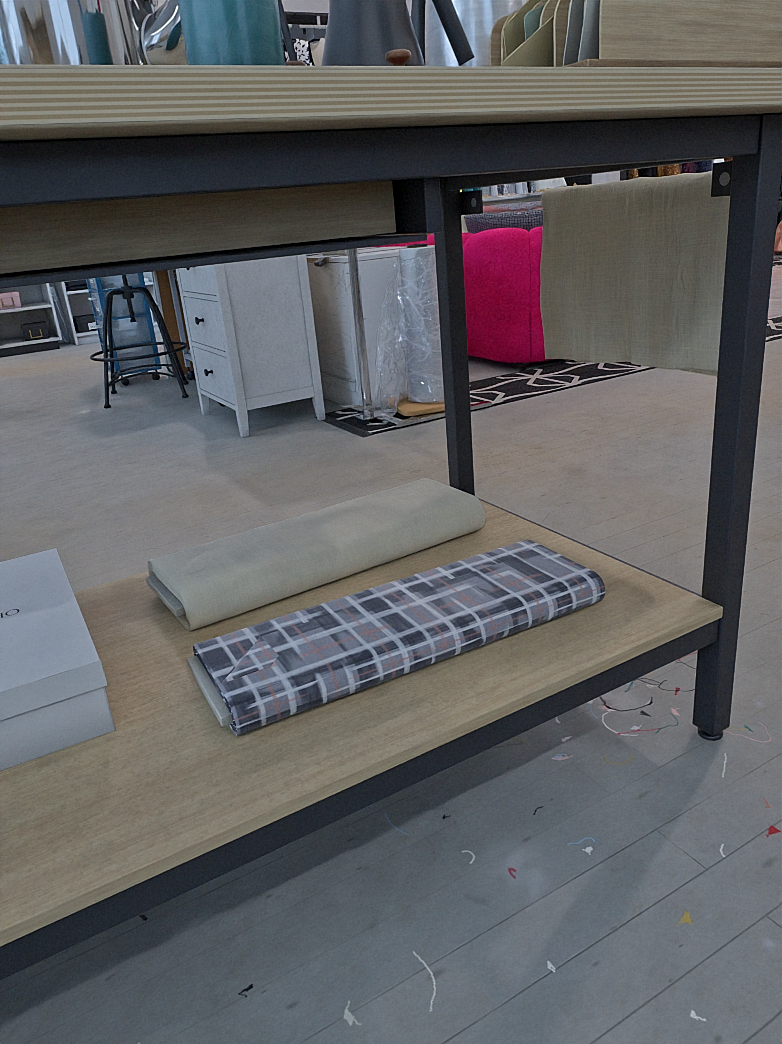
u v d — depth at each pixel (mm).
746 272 936
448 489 1447
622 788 1119
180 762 880
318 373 3233
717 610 1095
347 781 839
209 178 598
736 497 1042
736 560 1083
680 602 1121
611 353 1365
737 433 1006
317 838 1079
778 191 912
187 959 917
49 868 747
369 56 891
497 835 1056
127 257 653
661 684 1345
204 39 576
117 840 774
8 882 735
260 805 804
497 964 877
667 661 1078
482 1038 801
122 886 734
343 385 3436
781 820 1038
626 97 704
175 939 945
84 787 853
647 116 778
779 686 1311
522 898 957
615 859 1001
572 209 1358
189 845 760
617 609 1117
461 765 1194
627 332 1325
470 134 698
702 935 889
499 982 857
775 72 788
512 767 1180
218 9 566
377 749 871
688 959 863
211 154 593
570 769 1165
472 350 4132
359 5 885
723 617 1108
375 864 1027
